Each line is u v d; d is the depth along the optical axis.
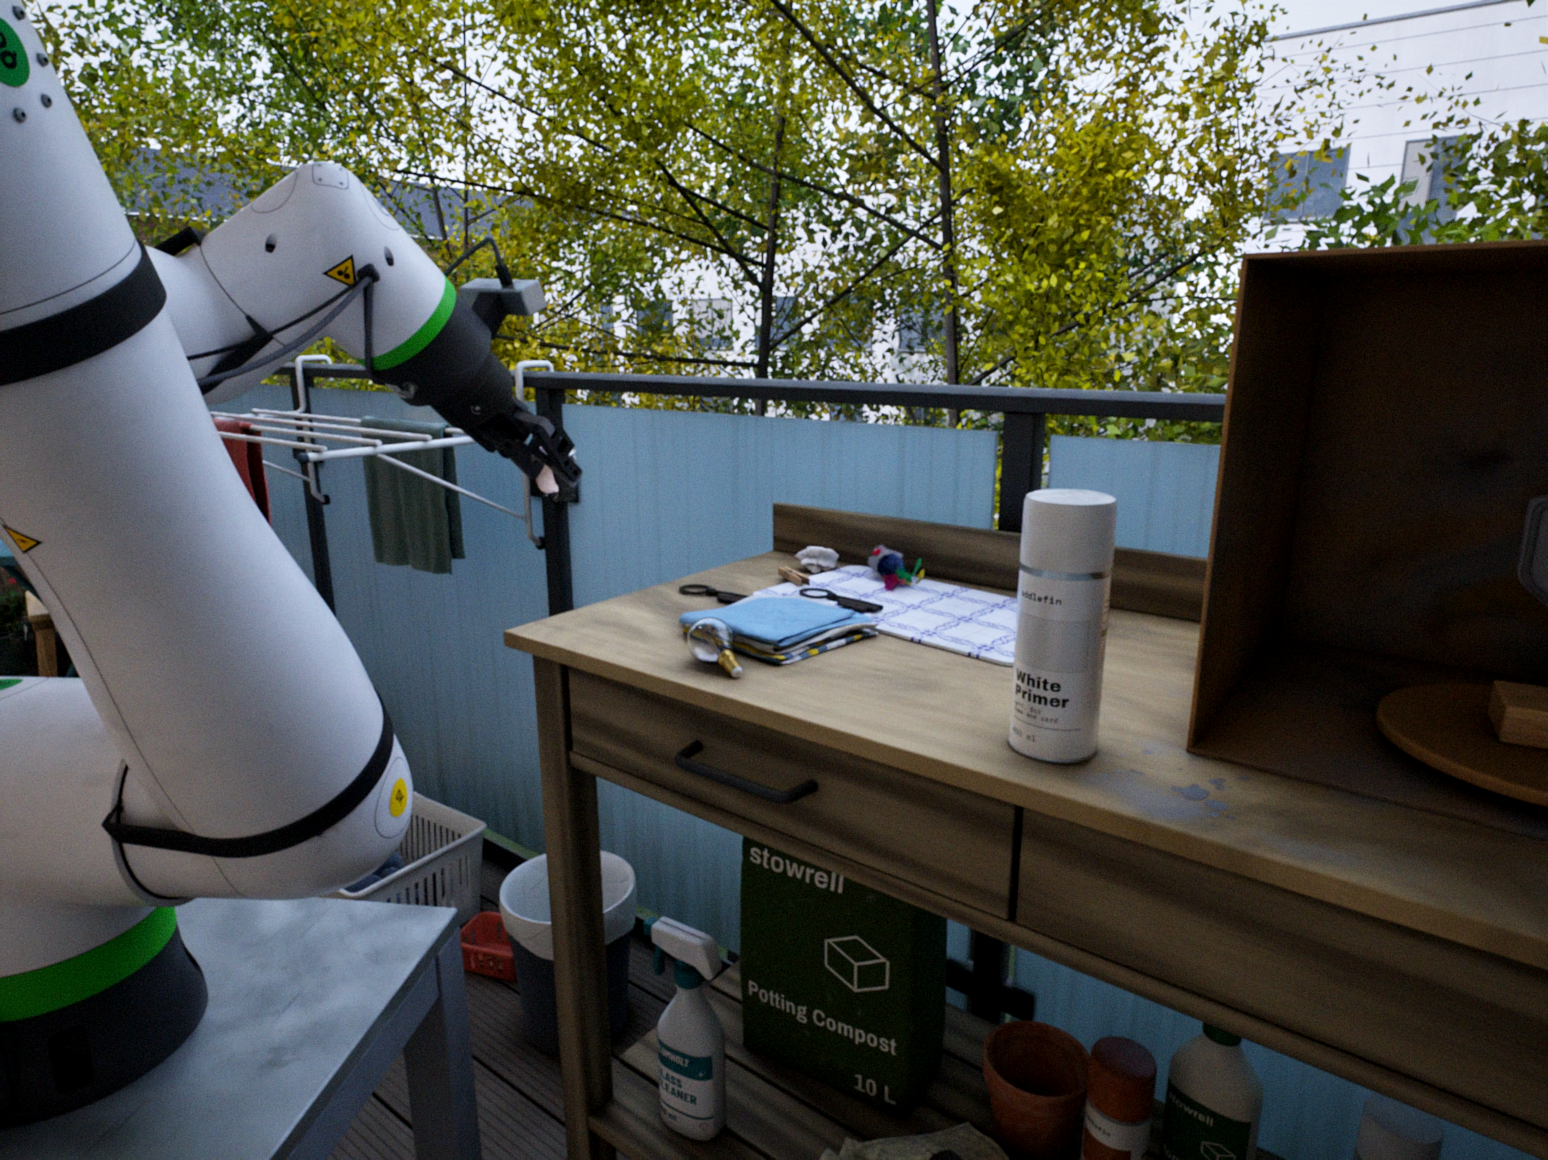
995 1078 1.067
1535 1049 0.532
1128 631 1.005
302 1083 0.599
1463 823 0.613
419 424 1.727
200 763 0.467
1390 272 0.793
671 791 0.941
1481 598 0.863
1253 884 0.610
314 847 0.529
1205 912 0.633
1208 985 0.641
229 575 0.439
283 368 2.248
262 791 0.490
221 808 0.488
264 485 1.813
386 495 1.832
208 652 0.441
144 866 0.533
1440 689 0.772
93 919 0.578
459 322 0.801
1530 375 0.811
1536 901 0.530
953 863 0.747
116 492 0.386
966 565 1.194
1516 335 0.811
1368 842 0.591
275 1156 0.551
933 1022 1.167
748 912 1.199
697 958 1.061
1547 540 0.653
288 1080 0.602
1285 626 0.968
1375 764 0.688
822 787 0.816
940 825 0.748
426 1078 0.779
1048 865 0.698
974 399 1.189
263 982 0.693
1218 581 0.703
